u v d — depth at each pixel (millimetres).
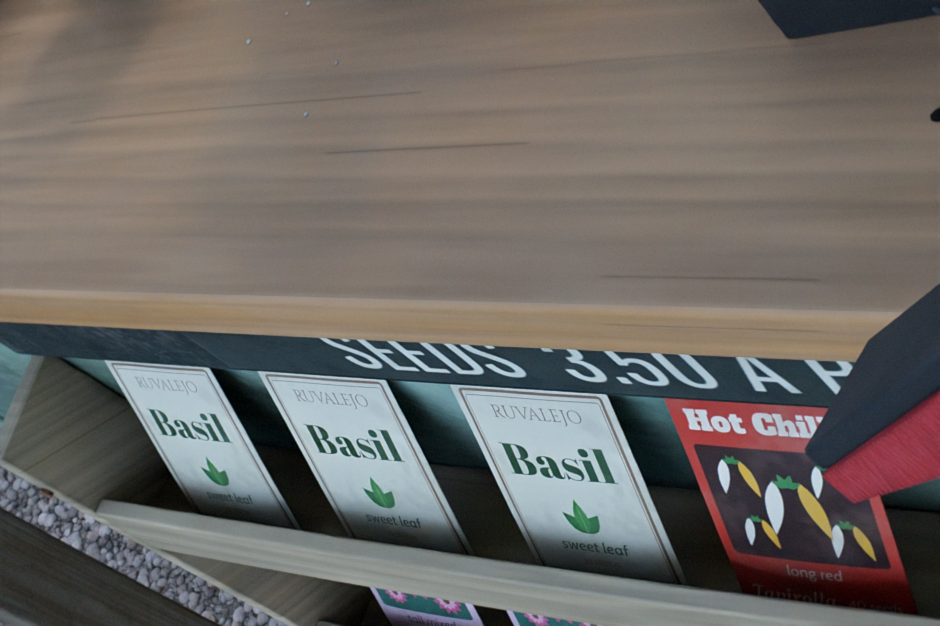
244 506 888
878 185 492
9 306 740
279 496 865
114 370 877
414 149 616
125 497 942
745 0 559
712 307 506
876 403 102
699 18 567
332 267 610
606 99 573
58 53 797
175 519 885
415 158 613
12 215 750
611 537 734
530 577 739
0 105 805
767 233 507
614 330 541
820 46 531
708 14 565
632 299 524
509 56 611
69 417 911
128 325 707
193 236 665
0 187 768
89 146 741
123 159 720
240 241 647
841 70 521
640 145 554
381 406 767
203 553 921
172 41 744
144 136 720
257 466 857
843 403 108
